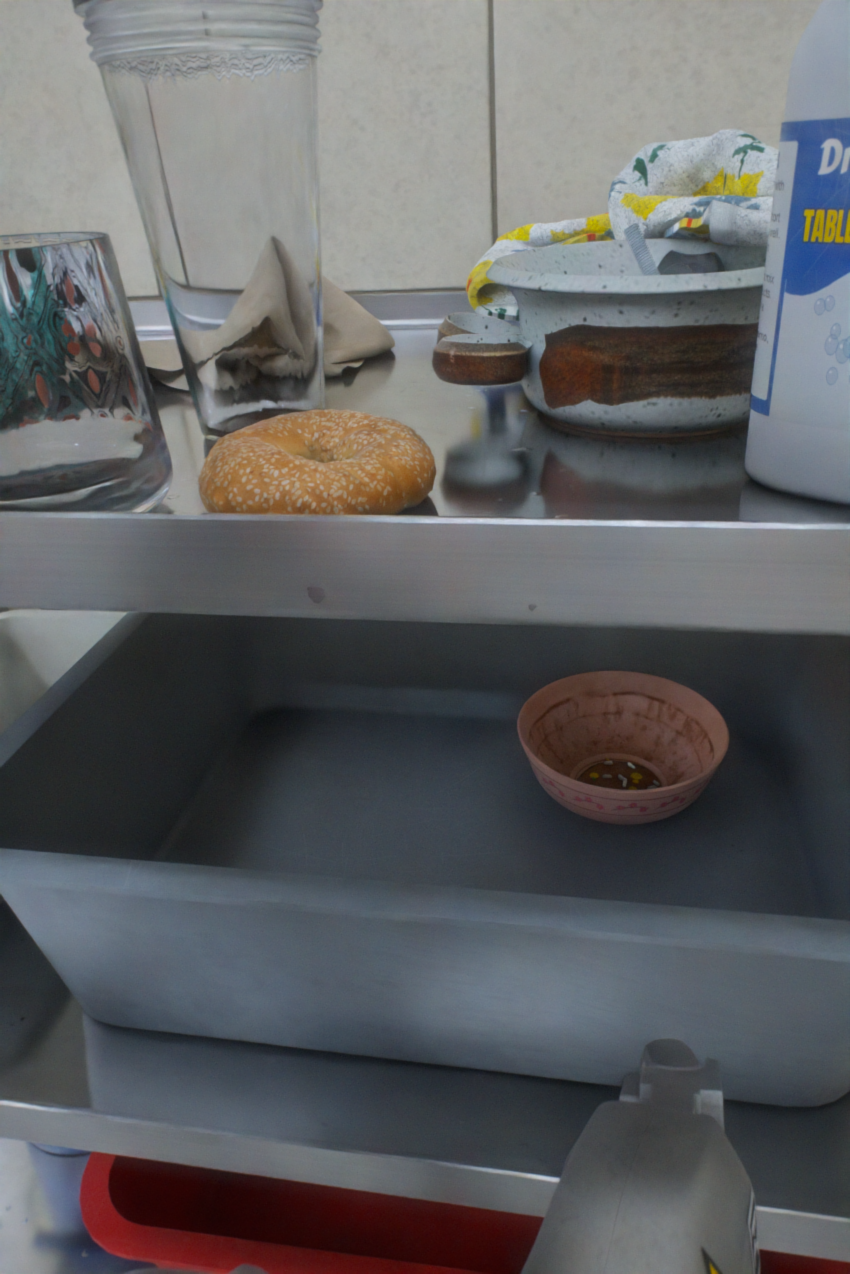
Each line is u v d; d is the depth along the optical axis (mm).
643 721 691
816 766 591
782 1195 409
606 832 624
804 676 645
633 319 361
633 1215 167
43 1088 475
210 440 425
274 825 648
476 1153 433
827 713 583
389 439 328
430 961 416
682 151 463
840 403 294
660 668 716
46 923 450
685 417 378
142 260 774
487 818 643
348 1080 471
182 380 520
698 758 647
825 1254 390
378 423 337
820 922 358
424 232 719
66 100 723
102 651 589
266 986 452
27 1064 489
